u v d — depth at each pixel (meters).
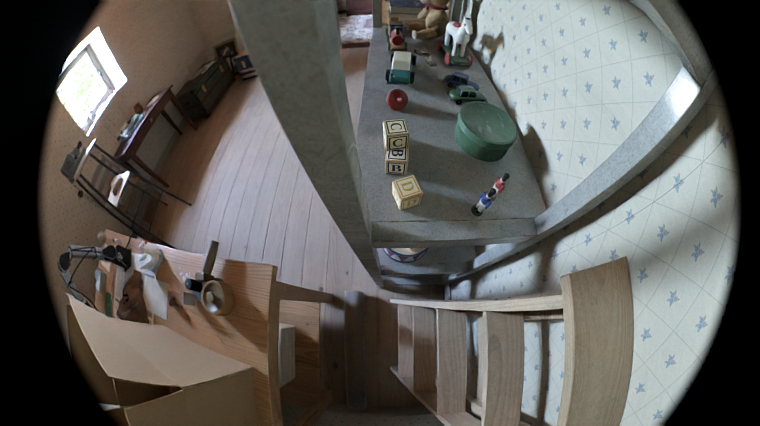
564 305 0.180
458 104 0.501
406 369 0.812
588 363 0.127
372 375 0.978
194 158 1.707
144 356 0.145
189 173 1.617
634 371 0.088
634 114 0.145
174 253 0.485
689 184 0.066
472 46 0.692
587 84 0.227
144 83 1.097
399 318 0.929
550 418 0.205
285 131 0.124
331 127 0.124
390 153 0.376
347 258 1.297
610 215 0.215
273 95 0.098
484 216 0.366
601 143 0.226
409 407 0.866
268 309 0.442
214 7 1.447
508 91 0.508
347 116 0.143
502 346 0.309
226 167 1.628
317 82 0.095
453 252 0.765
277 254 1.295
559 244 0.344
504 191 0.390
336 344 1.060
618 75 0.153
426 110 0.488
